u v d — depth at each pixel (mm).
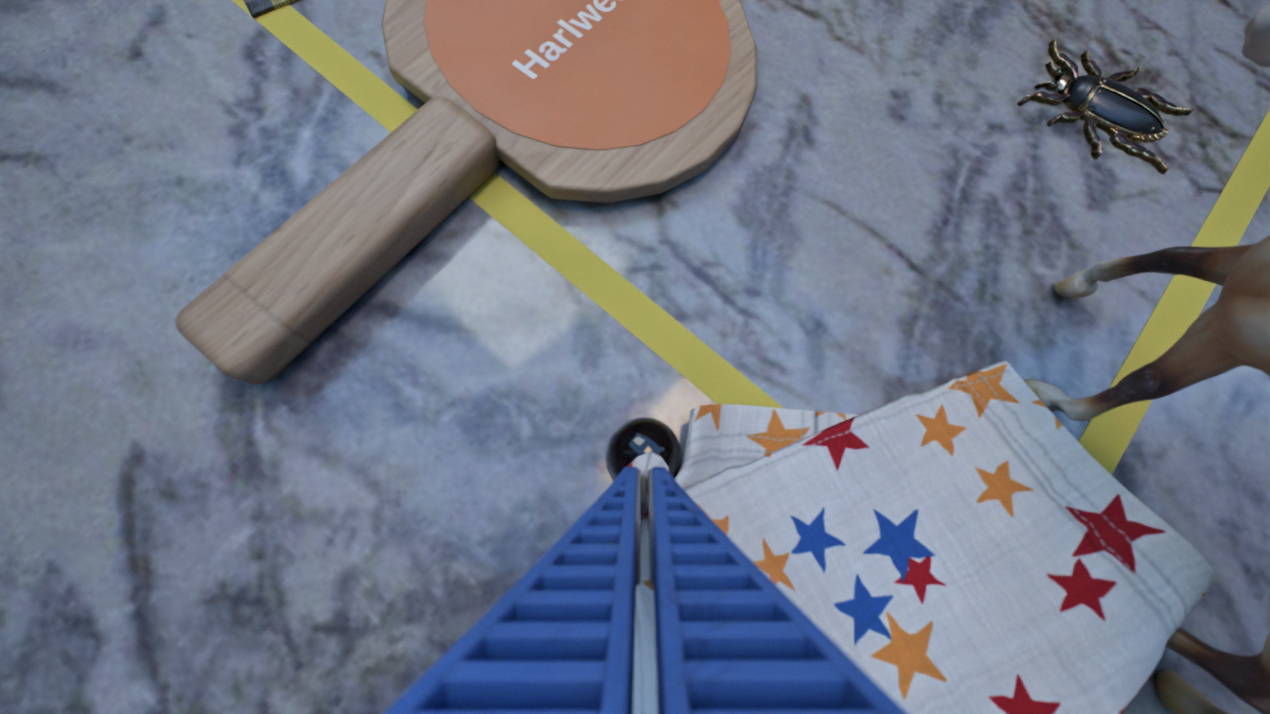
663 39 228
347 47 238
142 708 170
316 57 236
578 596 88
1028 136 239
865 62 247
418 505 189
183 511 186
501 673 70
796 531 186
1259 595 191
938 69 247
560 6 230
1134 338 215
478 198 221
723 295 214
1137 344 214
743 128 235
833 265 219
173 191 217
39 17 237
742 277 216
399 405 198
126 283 206
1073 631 162
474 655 75
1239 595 191
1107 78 241
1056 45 250
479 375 202
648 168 210
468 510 189
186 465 190
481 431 196
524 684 69
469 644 75
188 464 190
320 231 189
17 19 236
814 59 246
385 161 198
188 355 200
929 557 185
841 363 208
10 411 192
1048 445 190
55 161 219
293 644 176
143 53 234
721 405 191
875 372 208
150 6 240
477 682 69
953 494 190
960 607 179
